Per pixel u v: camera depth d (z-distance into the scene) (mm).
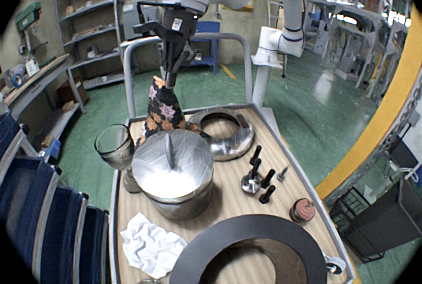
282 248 186
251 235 188
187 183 228
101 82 2012
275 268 220
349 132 1565
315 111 1853
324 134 1504
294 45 872
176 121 396
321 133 1514
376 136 396
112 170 1041
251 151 481
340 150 1322
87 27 1596
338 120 1748
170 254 243
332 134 1513
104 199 849
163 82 326
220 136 524
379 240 371
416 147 745
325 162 1206
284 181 400
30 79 548
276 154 475
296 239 177
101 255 384
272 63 1093
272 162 450
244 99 1914
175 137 299
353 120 1798
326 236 265
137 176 229
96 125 1419
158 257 235
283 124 1587
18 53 509
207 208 340
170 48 276
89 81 2091
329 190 673
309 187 365
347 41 3760
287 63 3496
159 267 220
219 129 550
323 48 5314
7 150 110
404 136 951
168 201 222
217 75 2446
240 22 2362
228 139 453
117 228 269
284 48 953
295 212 295
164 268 220
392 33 1415
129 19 1457
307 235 179
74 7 1071
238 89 2109
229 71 2617
